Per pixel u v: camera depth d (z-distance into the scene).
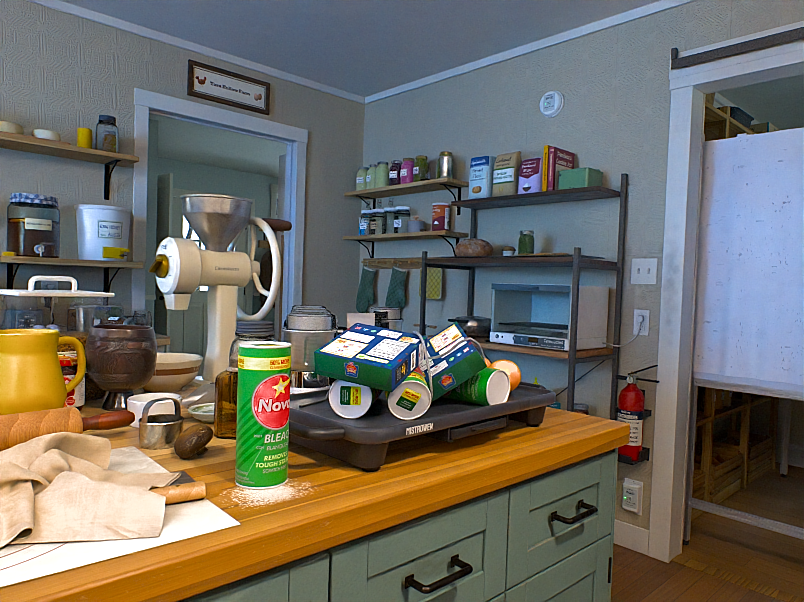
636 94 2.646
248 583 0.612
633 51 2.657
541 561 0.997
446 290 3.486
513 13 2.722
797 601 2.238
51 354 0.973
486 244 2.988
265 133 3.512
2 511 0.589
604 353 2.639
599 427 1.126
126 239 2.806
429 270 3.508
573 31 2.857
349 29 2.955
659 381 2.555
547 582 1.013
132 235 3.031
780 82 3.477
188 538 0.584
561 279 2.923
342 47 3.184
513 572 0.941
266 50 3.262
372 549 0.729
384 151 3.892
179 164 6.412
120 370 1.092
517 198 2.838
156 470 0.781
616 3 2.595
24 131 2.687
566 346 2.474
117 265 2.721
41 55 2.718
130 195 3.017
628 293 2.671
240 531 0.606
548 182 2.734
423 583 0.804
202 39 3.142
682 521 2.613
